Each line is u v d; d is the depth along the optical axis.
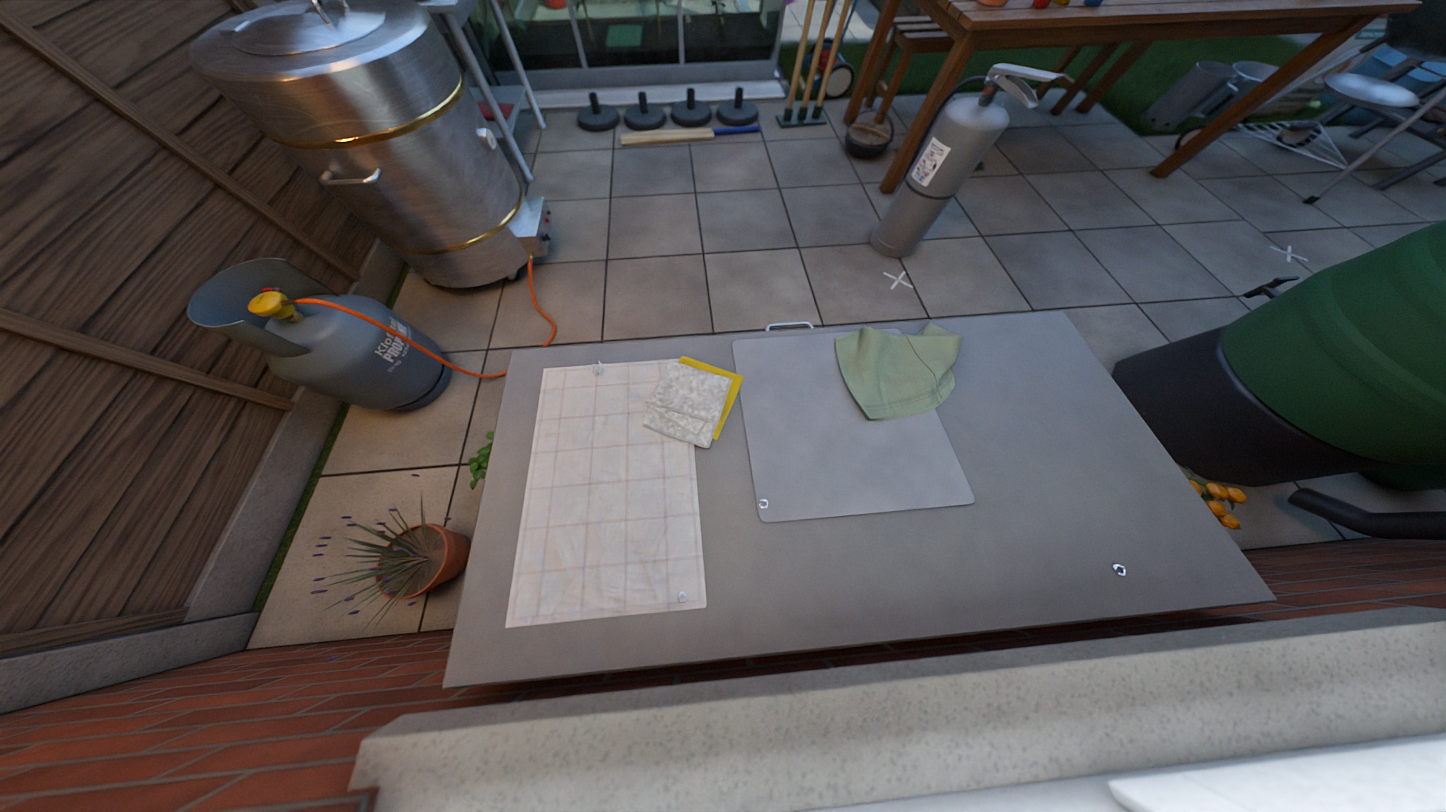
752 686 0.382
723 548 0.541
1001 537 0.547
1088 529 0.552
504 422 0.643
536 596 0.511
